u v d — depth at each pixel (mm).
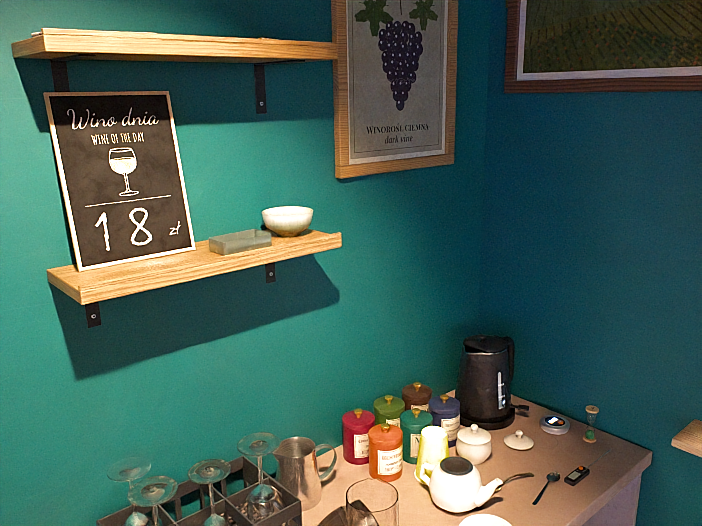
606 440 1598
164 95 1107
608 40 1437
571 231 1611
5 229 987
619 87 1427
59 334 1074
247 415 1381
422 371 1769
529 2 1568
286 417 1459
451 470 1373
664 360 1490
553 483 1427
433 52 1540
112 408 1165
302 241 1177
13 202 987
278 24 1245
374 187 1506
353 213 1477
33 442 1080
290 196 1345
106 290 943
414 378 1751
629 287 1521
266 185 1299
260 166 1280
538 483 1428
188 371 1259
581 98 1522
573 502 1360
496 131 1726
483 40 1671
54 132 989
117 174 1056
